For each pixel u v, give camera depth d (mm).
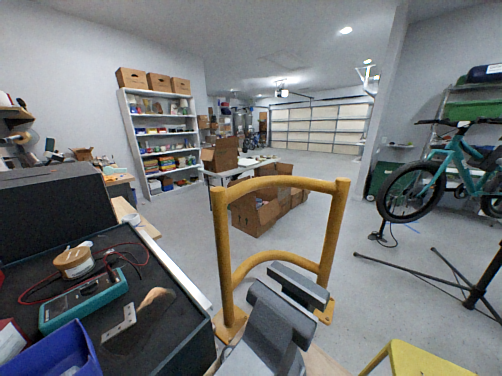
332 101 7502
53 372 296
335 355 1047
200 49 3328
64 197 680
